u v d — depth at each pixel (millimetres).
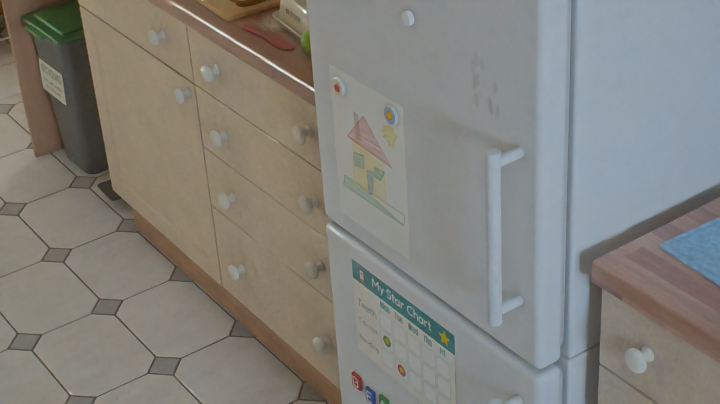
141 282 3622
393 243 2339
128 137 3511
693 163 2114
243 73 2798
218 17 2833
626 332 2021
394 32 2100
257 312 3187
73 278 3658
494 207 1938
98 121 4048
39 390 3260
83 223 3894
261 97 2767
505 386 2197
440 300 2301
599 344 2168
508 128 1939
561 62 1843
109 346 3391
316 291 2876
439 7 1976
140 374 3288
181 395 3211
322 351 2887
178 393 3218
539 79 1842
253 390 3210
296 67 2608
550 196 1944
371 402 2622
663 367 1977
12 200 4029
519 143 1929
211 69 2877
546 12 1789
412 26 2052
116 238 3815
